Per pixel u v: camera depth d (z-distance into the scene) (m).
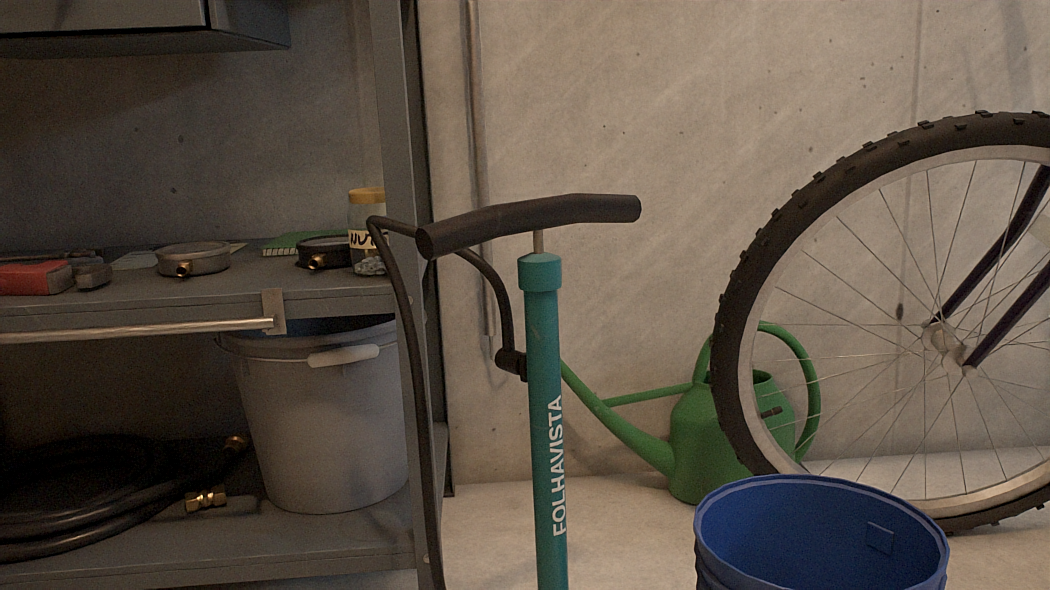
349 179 1.372
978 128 0.993
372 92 1.342
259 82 1.328
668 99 1.373
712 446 1.359
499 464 1.505
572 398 1.484
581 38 1.342
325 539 1.091
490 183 1.387
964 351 1.108
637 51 1.352
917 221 1.446
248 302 0.986
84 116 1.325
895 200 1.435
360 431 1.129
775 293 1.461
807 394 1.509
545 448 0.827
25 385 1.419
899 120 1.403
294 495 1.151
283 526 1.129
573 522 1.362
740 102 1.381
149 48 1.118
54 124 1.325
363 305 0.993
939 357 1.507
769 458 1.211
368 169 1.370
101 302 0.974
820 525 0.974
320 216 1.383
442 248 0.713
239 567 1.062
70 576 1.051
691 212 1.419
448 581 1.214
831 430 1.528
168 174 1.353
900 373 1.510
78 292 1.026
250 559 1.060
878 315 1.482
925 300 1.480
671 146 1.391
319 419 1.104
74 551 1.093
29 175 1.341
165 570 1.057
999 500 1.245
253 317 0.936
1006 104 1.408
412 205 0.967
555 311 0.802
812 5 1.352
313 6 1.307
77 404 1.432
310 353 1.071
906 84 1.390
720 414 1.170
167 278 1.084
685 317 1.461
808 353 1.491
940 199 1.439
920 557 0.876
